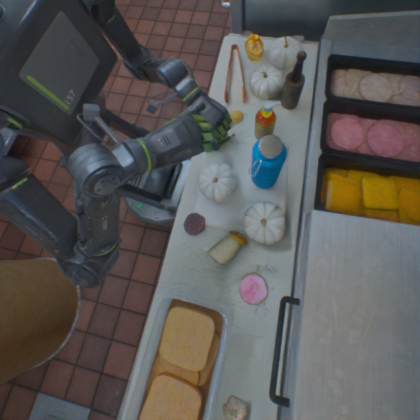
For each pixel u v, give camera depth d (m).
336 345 0.490
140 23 2.231
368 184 0.702
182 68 0.647
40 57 0.480
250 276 0.624
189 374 0.531
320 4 0.826
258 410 0.543
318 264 0.548
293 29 0.936
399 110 0.739
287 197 0.694
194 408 0.501
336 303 0.514
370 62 0.809
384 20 0.748
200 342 0.538
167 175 1.362
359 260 0.532
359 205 0.696
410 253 0.515
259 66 0.852
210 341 0.537
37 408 1.329
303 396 0.474
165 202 1.402
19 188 0.465
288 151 0.740
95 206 0.400
